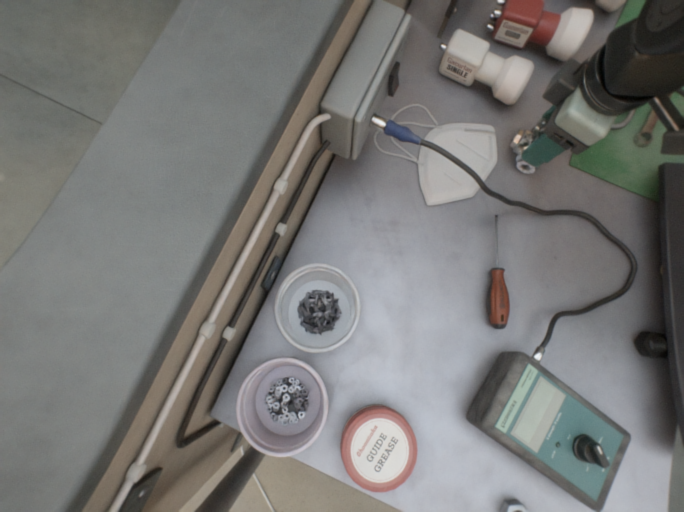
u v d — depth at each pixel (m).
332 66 0.396
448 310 0.534
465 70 0.569
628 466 0.507
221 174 0.303
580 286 0.550
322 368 0.512
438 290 0.539
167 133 0.308
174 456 0.442
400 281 0.539
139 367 0.274
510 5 0.570
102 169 0.299
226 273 0.354
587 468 0.464
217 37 0.326
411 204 0.561
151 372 0.285
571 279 0.551
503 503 0.490
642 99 0.390
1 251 1.290
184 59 0.321
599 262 0.558
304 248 0.541
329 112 0.402
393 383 0.513
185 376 0.339
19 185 1.334
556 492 0.497
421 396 0.511
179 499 0.562
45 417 0.265
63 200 0.293
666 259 0.528
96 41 1.451
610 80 0.372
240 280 0.404
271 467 1.204
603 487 0.467
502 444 0.472
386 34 0.416
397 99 0.592
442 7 0.628
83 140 1.376
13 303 0.278
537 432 0.456
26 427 0.264
